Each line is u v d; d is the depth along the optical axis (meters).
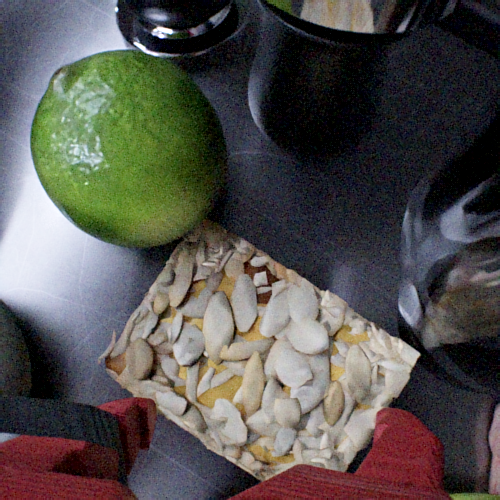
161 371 0.141
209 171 0.129
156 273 0.162
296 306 0.145
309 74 0.115
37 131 0.117
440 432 0.152
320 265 0.163
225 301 0.144
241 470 0.150
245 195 0.167
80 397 0.154
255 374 0.141
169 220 0.129
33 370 0.156
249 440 0.137
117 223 0.124
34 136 0.119
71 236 0.164
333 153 0.149
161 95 0.116
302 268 0.163
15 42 0.180
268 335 0.142
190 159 0.122
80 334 0.158
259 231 0.165
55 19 0.182
